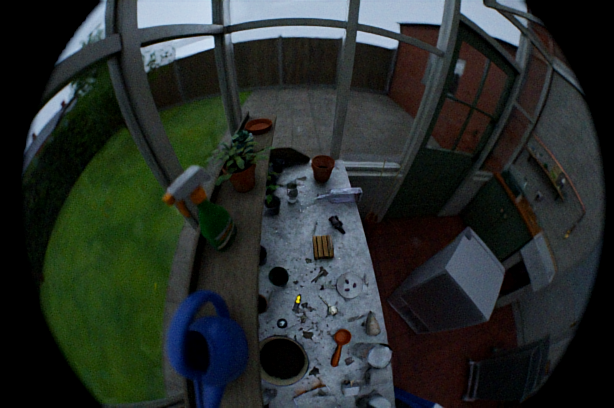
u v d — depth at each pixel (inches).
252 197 20.40
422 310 40.17
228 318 11.00
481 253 31.20
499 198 52.16
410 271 62.57
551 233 27.10
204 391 5.77
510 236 44.99
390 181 56.64
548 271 23.68
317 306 24.45
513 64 16.82
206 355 9.39
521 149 43.89
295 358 17.29
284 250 30.17
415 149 46.42
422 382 33.37
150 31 5.54
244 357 9.37
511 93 25.86
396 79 179.54
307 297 25.30
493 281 26.06
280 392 15.40
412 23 103.72
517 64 15.85
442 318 33.64
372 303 24.73
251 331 11.62
